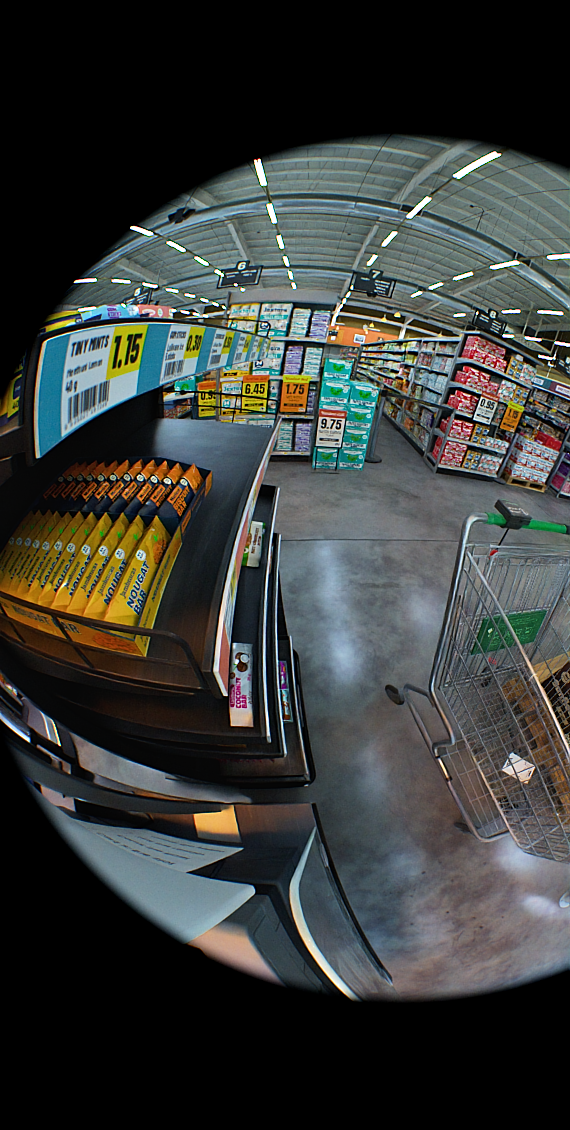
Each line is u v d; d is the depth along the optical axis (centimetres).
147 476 22.0
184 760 44.5
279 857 22.0
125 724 17.6
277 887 12.1
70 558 10.7
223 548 24.5
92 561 11.7
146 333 5.5
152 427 36.2
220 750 33.4
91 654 10.2
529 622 87.9
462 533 67.0
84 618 7.2
